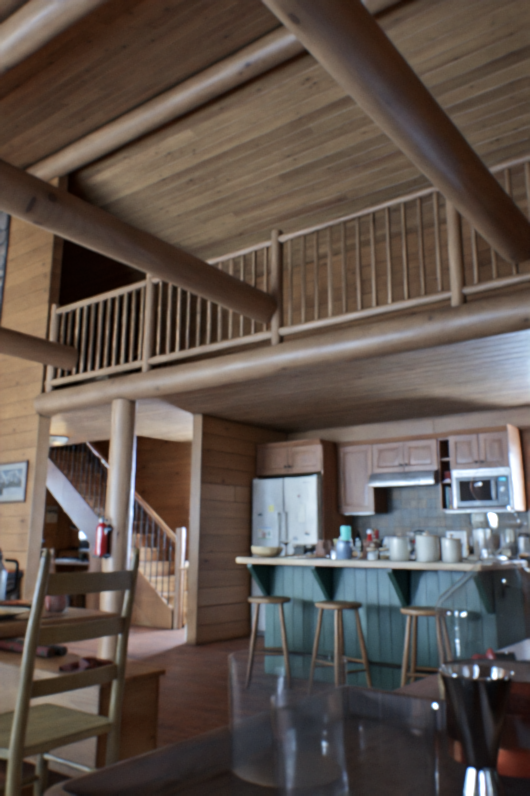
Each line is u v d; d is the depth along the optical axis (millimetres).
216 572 7218
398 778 475
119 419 6398
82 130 7332
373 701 631
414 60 6048
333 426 8133
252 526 7766
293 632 5300
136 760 429
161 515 9770
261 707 4284
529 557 6239
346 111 6672
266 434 8281
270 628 5435
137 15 5142
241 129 7122
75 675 2072
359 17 2445
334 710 622
